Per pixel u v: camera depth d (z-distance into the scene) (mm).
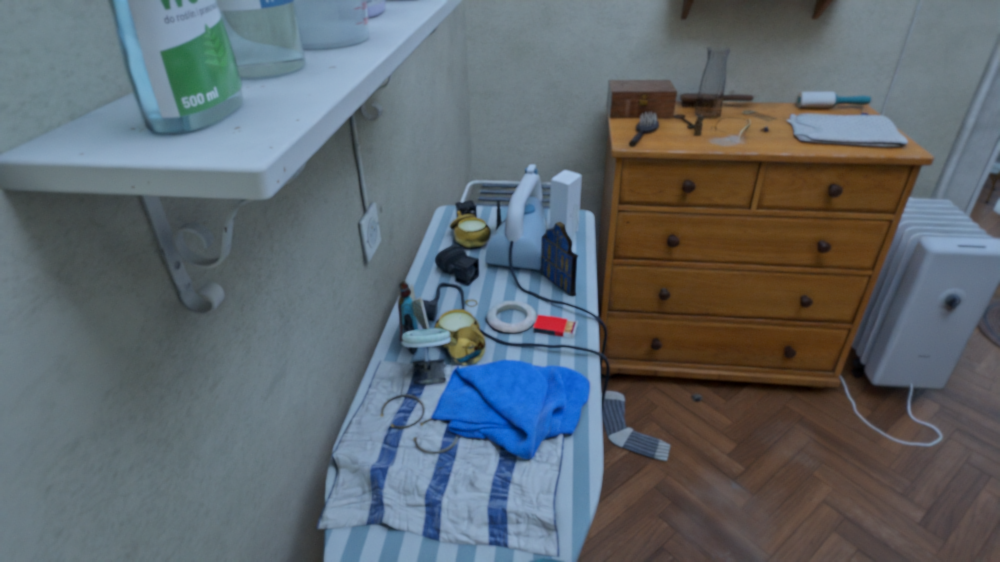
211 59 414
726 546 1654
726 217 1794
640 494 1795
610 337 2086
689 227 1823
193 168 368
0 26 386
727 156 1671
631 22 1958
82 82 451
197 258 559
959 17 1852
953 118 2013
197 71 403
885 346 1980
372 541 728
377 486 771
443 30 1681
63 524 454
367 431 871
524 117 2168
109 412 494
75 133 418
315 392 908
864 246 1795
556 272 1158
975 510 1738
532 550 713
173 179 373
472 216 1329
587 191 2299
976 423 2009
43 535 437
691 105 2000
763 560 1619
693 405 2092
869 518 1720
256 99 478
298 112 450
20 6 399
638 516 1734
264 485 763
